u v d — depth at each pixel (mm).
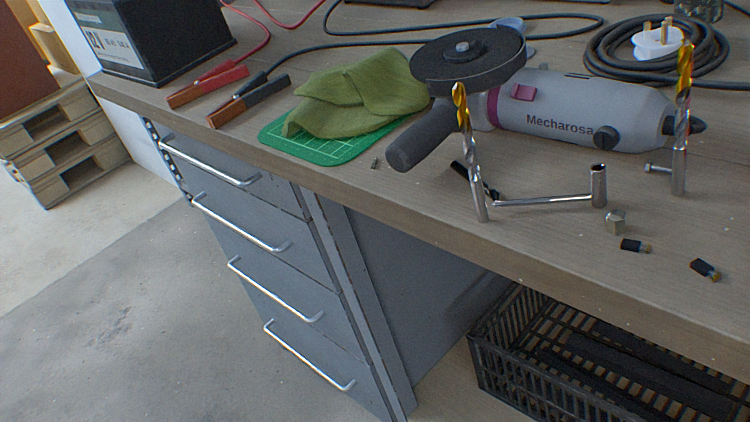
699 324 374
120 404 1687
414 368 1219
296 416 1497
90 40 1088
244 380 1637
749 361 362
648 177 496
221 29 1044
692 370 1090
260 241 1055
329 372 1405
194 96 906
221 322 1850
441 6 949
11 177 3228
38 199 2746
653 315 399
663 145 524
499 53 579
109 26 977
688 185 475
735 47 621
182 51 1005
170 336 1861
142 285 2115
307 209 921
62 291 2219
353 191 612
